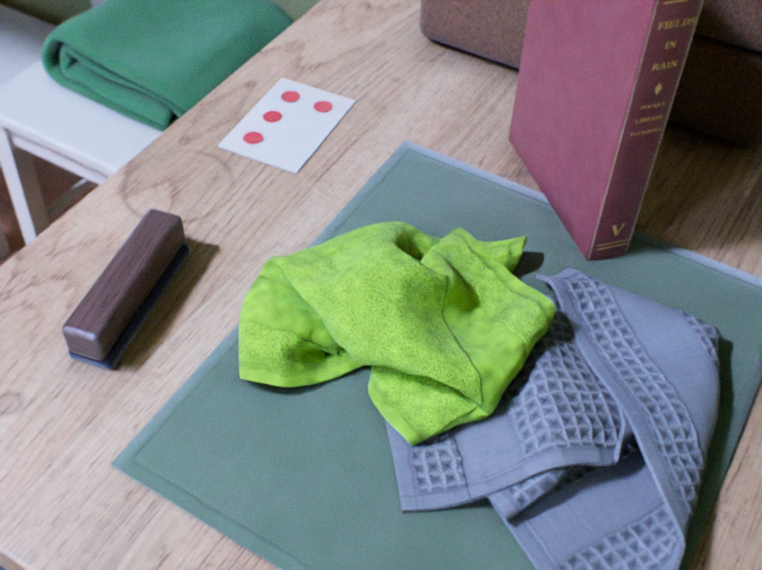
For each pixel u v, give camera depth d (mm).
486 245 642
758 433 552
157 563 494
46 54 1415
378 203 684
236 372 578
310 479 527
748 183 704
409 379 554
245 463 534
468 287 599
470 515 512
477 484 516
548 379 543
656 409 531
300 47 824
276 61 809
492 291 598
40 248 653
